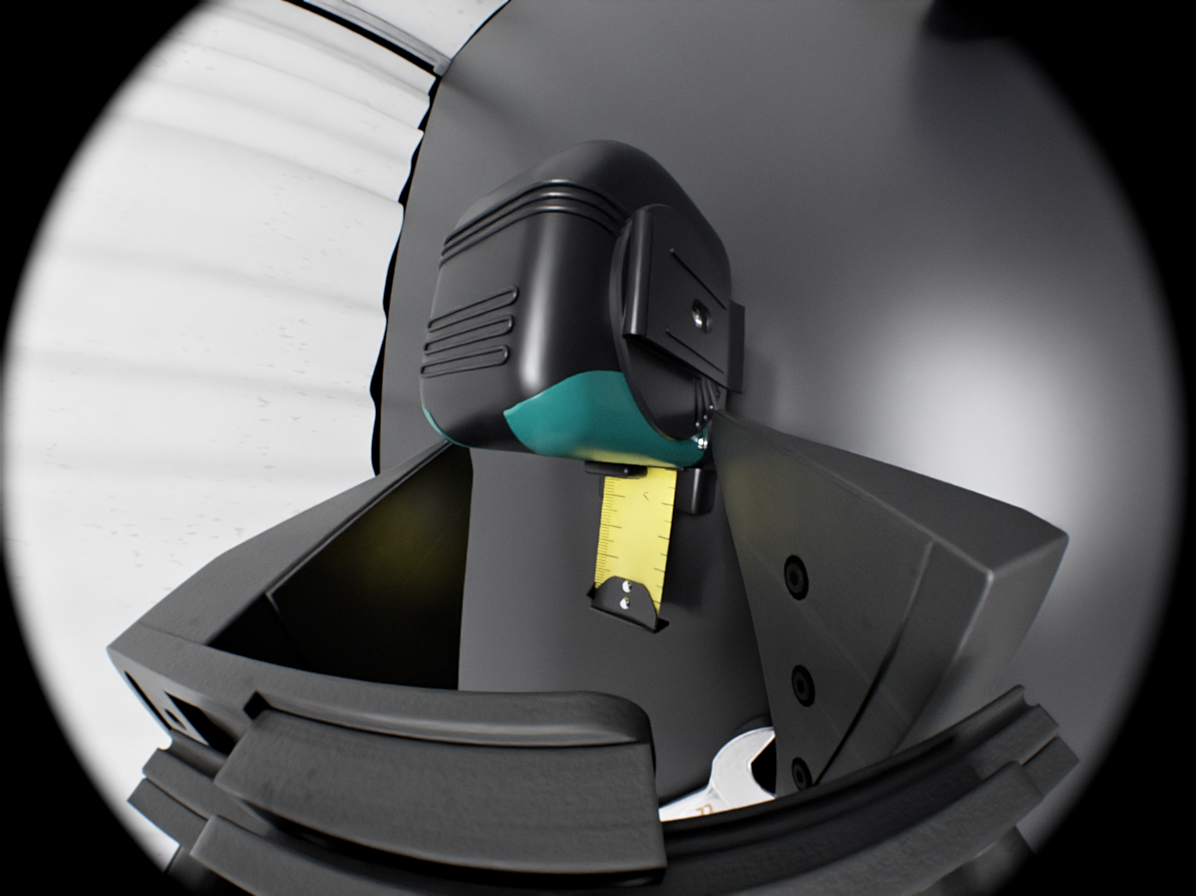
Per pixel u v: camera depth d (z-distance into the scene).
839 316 0.096
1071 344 0.050
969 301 0.070
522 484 0.175
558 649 0.155
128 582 0.136
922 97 0.068
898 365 0.085
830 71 0.088
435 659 0.066
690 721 0.115
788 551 0.062
